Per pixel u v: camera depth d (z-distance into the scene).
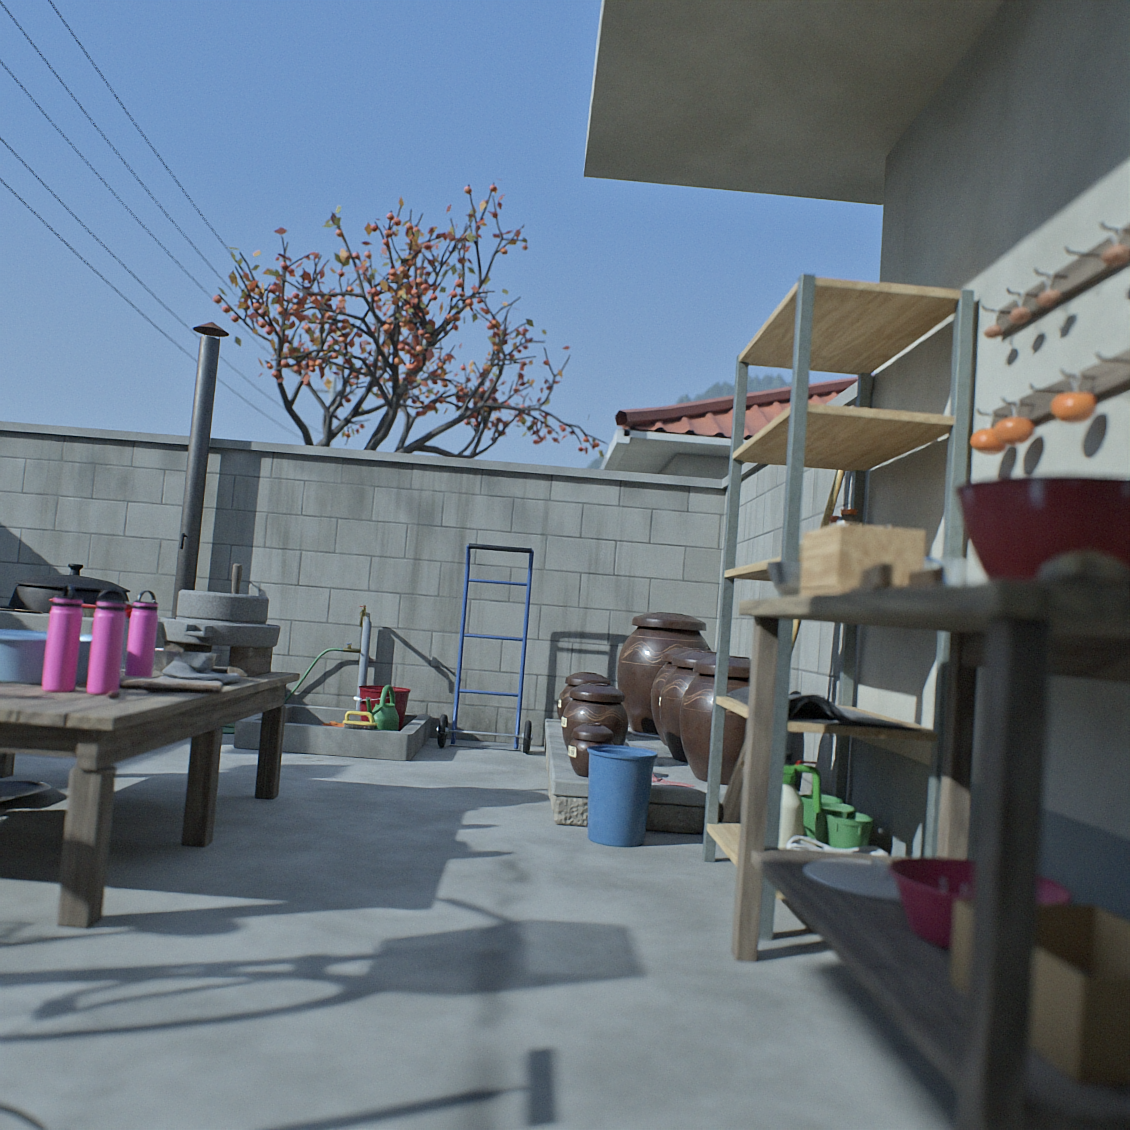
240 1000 1.682
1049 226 2.051
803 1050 1.658
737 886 2.127
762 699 2.124
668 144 3.194
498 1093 1.427
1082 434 1.865
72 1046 1.458
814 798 2.629
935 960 1.448
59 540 5.363
